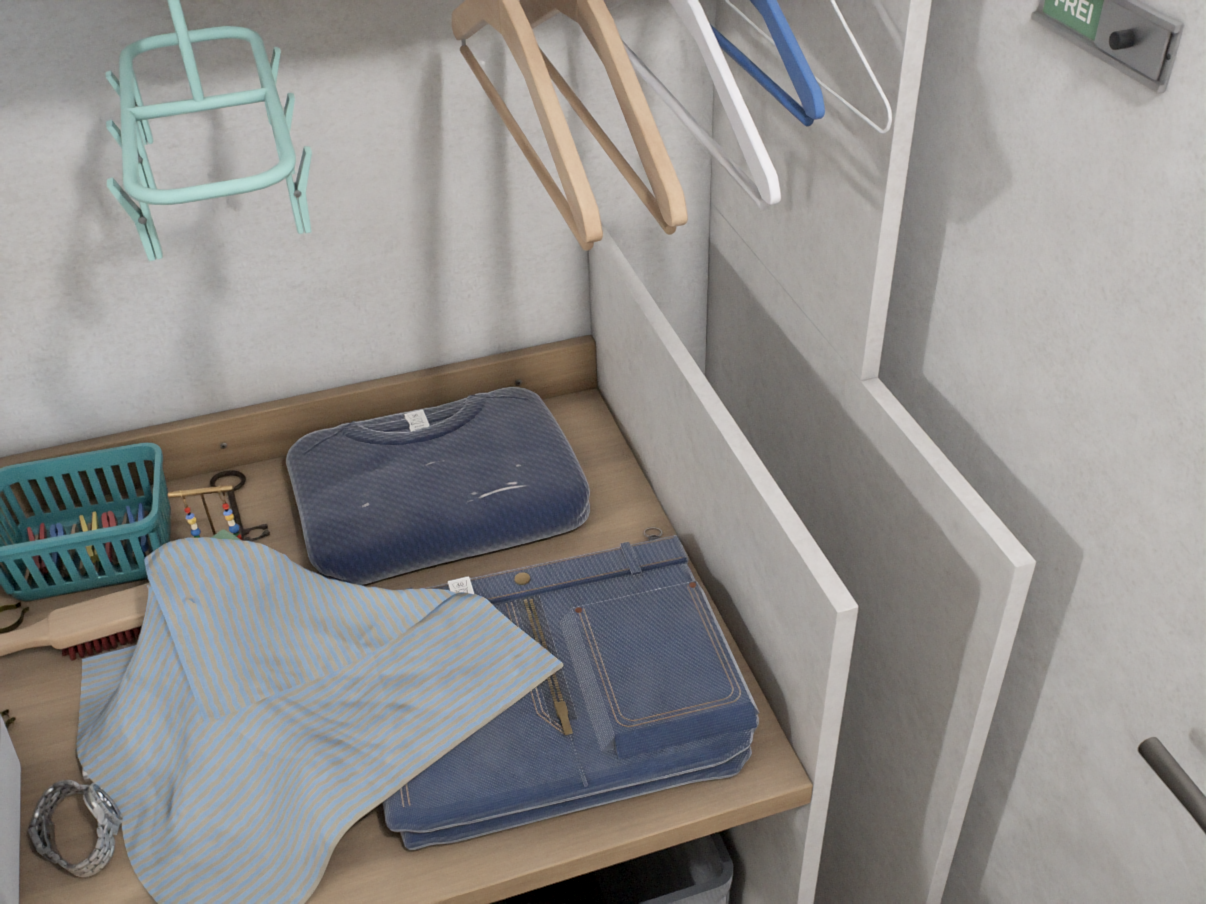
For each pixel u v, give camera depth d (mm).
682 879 1545
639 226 1397
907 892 1297
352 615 1139
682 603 1135
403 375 1411
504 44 1215
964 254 1050
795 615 995
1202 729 885
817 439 1257
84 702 1136
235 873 994
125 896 982
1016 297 989
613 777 1011
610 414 1456
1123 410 890
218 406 1366
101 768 1062
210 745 1039
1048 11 867
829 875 1535
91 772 1059
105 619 1168
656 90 992
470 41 1202
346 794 995
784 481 1377
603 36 857
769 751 1073
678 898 1303
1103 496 936
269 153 1206
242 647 1073
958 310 1080
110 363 1291
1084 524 969
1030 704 1113
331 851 971
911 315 1164
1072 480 971
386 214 1287
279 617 1105
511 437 1344
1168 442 850
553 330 1448
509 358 1431
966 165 1016
